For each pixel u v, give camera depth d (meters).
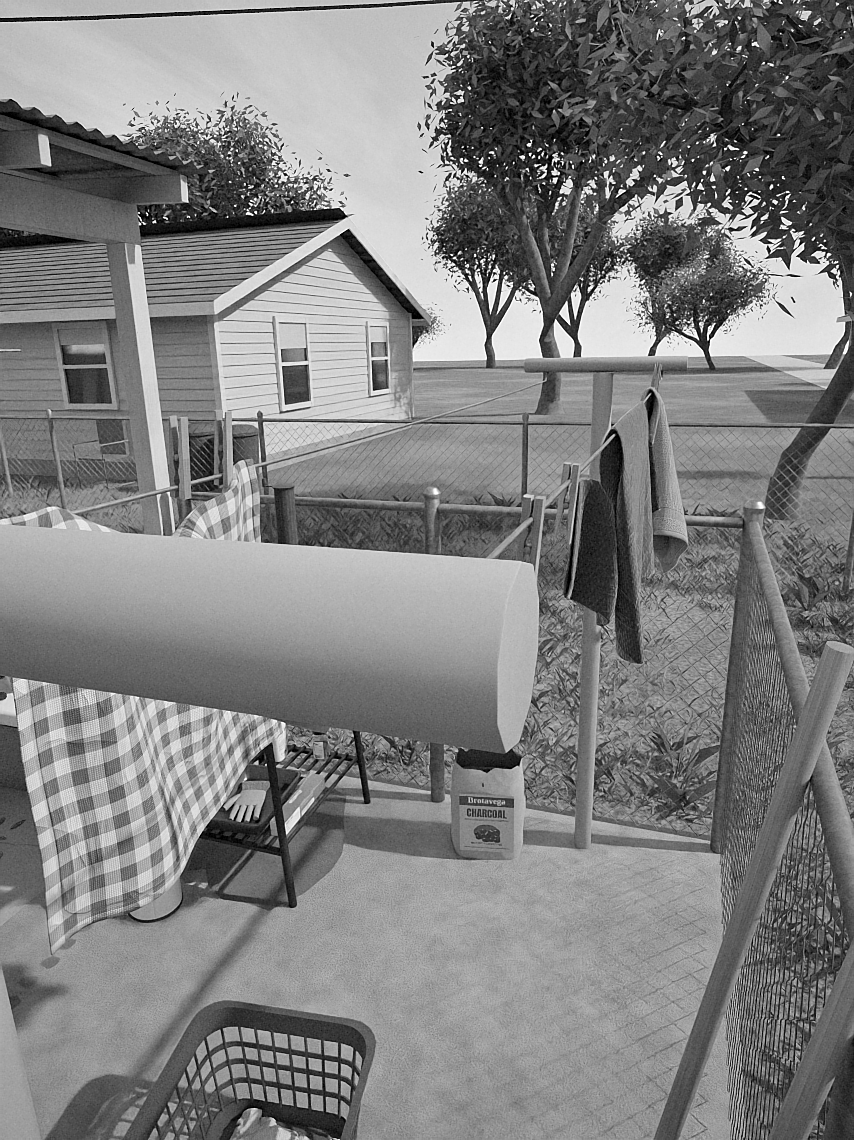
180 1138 1.773
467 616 0.154
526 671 0.177
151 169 2.613
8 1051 0.310
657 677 4.199
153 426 2.998
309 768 2.920
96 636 0.182
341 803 3.062
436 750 2.984
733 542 6.787
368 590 0.162
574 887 2.559
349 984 2.191
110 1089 1.895
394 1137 1.764
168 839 0.652
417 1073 1.918
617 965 2.235
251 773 2.846
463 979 2.199
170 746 0.693
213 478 0.739
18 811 3.063
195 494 3.036
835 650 0.931
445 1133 1.770
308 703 0.169
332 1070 1.931
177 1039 2.029
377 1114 1.818
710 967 2.220
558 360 2.308
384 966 2.252
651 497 1.569
